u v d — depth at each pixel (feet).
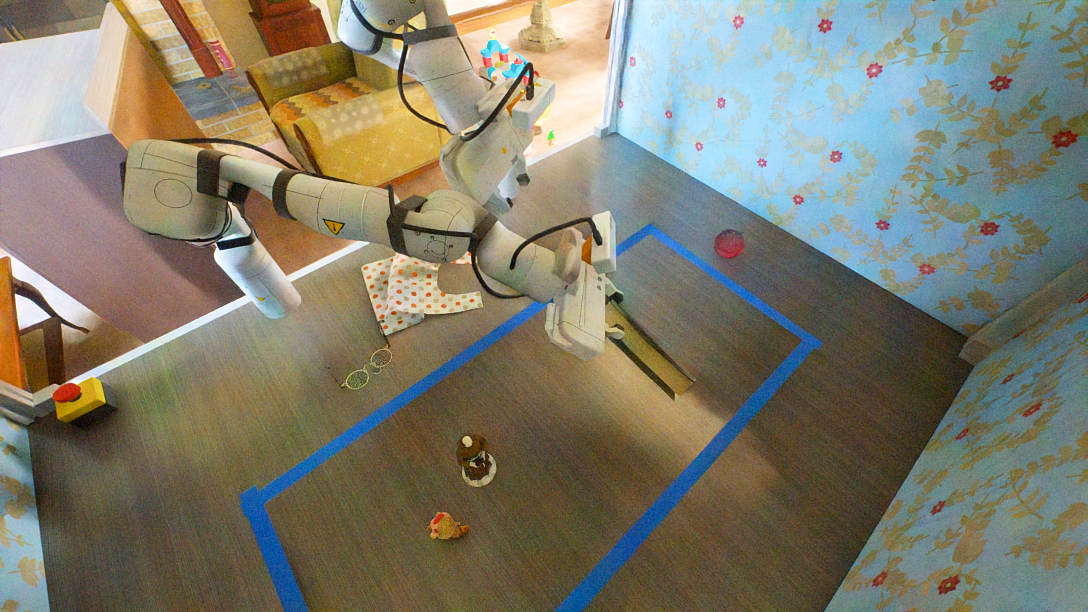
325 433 2.857
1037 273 2.870
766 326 3.443
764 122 3.750
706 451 2.817
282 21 9.704
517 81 1.654
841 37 3.016
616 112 4.976
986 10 2.435
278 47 9.948
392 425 2.897
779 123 3.656
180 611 2.256
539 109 1.785
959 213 3.027
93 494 2.602
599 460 2.773
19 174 4.059
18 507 2.447
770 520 2.567
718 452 2.814
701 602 2.313
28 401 2.808
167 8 7.718
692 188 4.527
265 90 7.104
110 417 2.903
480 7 13.337
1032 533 1.509
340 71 7.668
